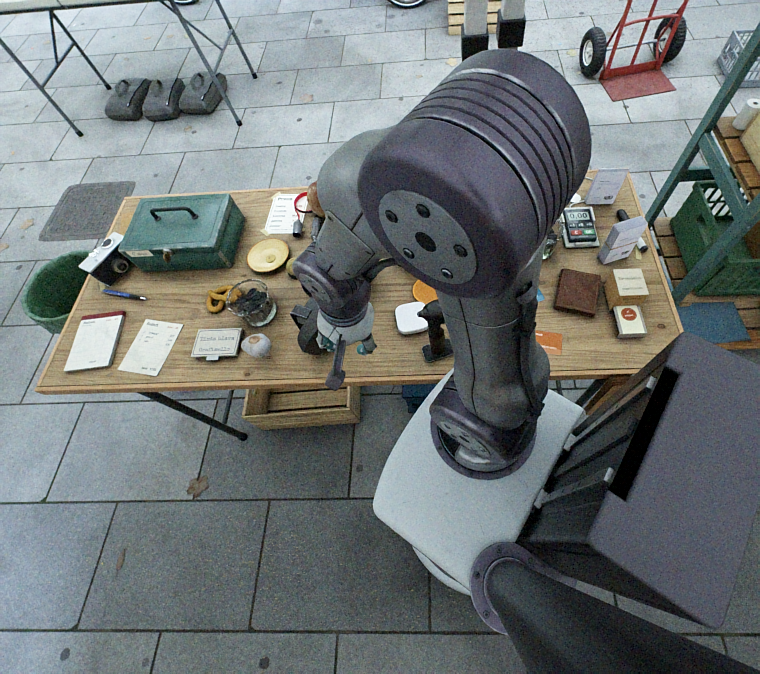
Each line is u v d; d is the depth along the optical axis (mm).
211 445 1585
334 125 2462
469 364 311
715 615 231
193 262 1022
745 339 1489
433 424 542
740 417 281
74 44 2542
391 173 157
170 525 1458
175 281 1036
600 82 2474
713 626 229
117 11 3356
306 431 1585
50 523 1489
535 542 431
